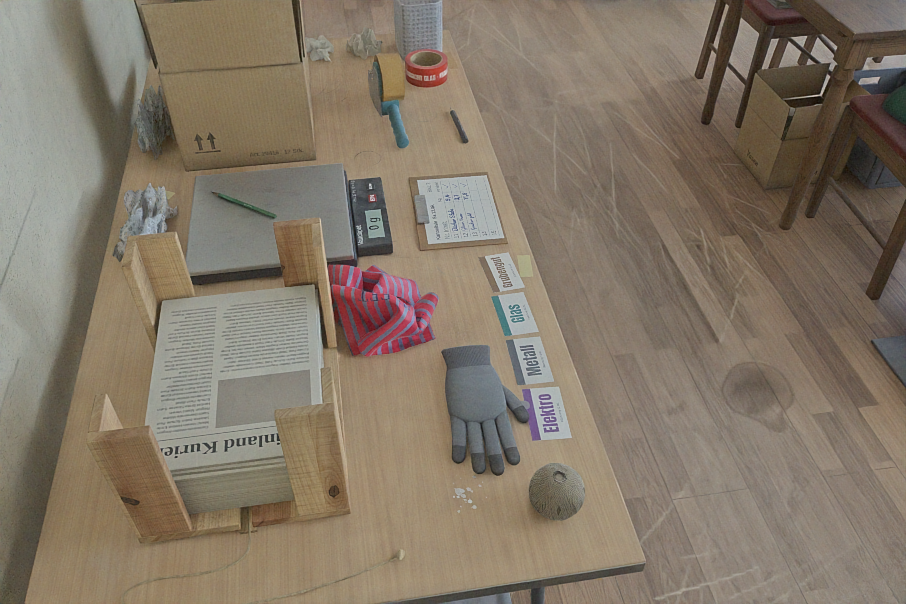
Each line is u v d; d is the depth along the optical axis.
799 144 2.769
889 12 2.245
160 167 1.683
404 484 1.114
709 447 2.064
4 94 1.225
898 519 1.912
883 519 1.912
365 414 1.204
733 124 3.218
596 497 1.099
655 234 2.703
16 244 1.207
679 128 3.196
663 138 3.142
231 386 1.084
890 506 1.937
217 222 1.475
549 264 2.590
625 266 2.583
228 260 1.397
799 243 2.669
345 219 1.482
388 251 1.467
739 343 2.334
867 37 2.167
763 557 1.839
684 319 2.406
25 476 1.148
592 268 2.576
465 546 1.045
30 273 1.248
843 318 2.409
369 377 1.258
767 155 2.842
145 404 1.218
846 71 2.298
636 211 2.797
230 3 1.427
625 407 2.160
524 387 1.243
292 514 1.050
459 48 3.704
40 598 0.993
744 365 2.271
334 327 1.267
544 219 2.763
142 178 1.653
